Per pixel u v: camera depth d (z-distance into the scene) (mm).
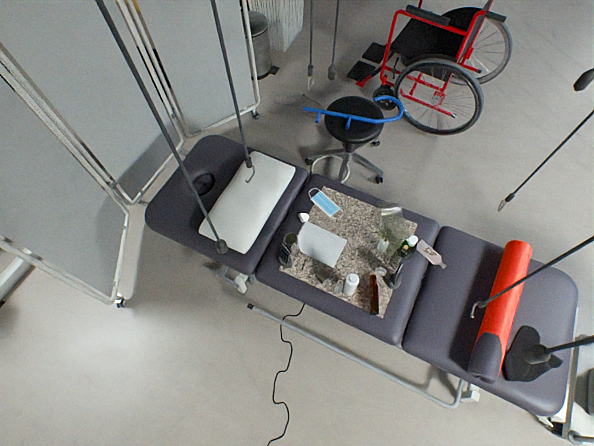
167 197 1766
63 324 2071
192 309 2111
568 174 2558
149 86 2030
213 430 1830
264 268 1602
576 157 2627
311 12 1008
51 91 1534
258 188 1688
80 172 1774
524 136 2717
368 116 2186
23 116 1417
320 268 1598
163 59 2003
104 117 1832
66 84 1582
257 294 2153
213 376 1945
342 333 2050
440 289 1557
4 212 1292
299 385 1926
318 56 3123
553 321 1496
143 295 2149
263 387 1921
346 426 1839
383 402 1890
